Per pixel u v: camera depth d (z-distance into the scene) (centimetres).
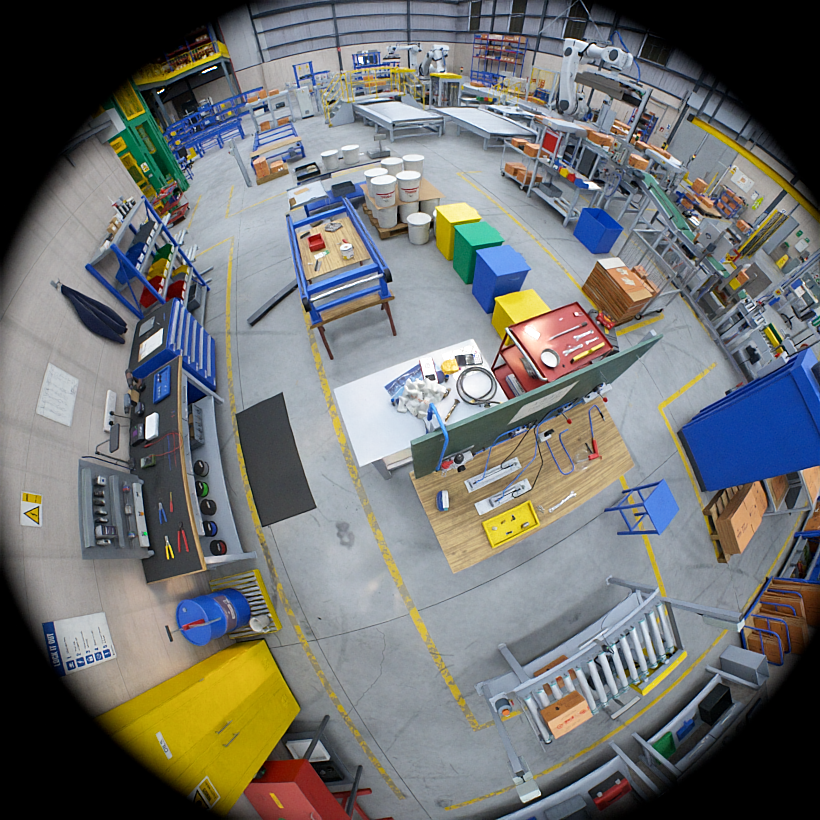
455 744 153.8
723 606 181.6
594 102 844.1
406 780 134.9
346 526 232.1
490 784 130.6
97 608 78.9
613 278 270.0
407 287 320.0
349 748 149.3
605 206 416.0
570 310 212.5
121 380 168.7
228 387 276.0
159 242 247.7
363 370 281.8
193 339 233.3
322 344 292.7
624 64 228.5
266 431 258.5
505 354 233.5
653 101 587.0
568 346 199.6
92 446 122.0
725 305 314.9
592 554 220.8
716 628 172.7
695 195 561.1
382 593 212.6
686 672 158.4
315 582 213.6
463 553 147.9
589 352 195.0
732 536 184.3
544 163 330.9
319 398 271.6
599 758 131.4
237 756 76.6
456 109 543.6
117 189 150.6
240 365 285.4
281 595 207.0
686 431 245.4
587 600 205.2
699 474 235.5
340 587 213.2
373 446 174.4
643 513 217.4
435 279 325.1
